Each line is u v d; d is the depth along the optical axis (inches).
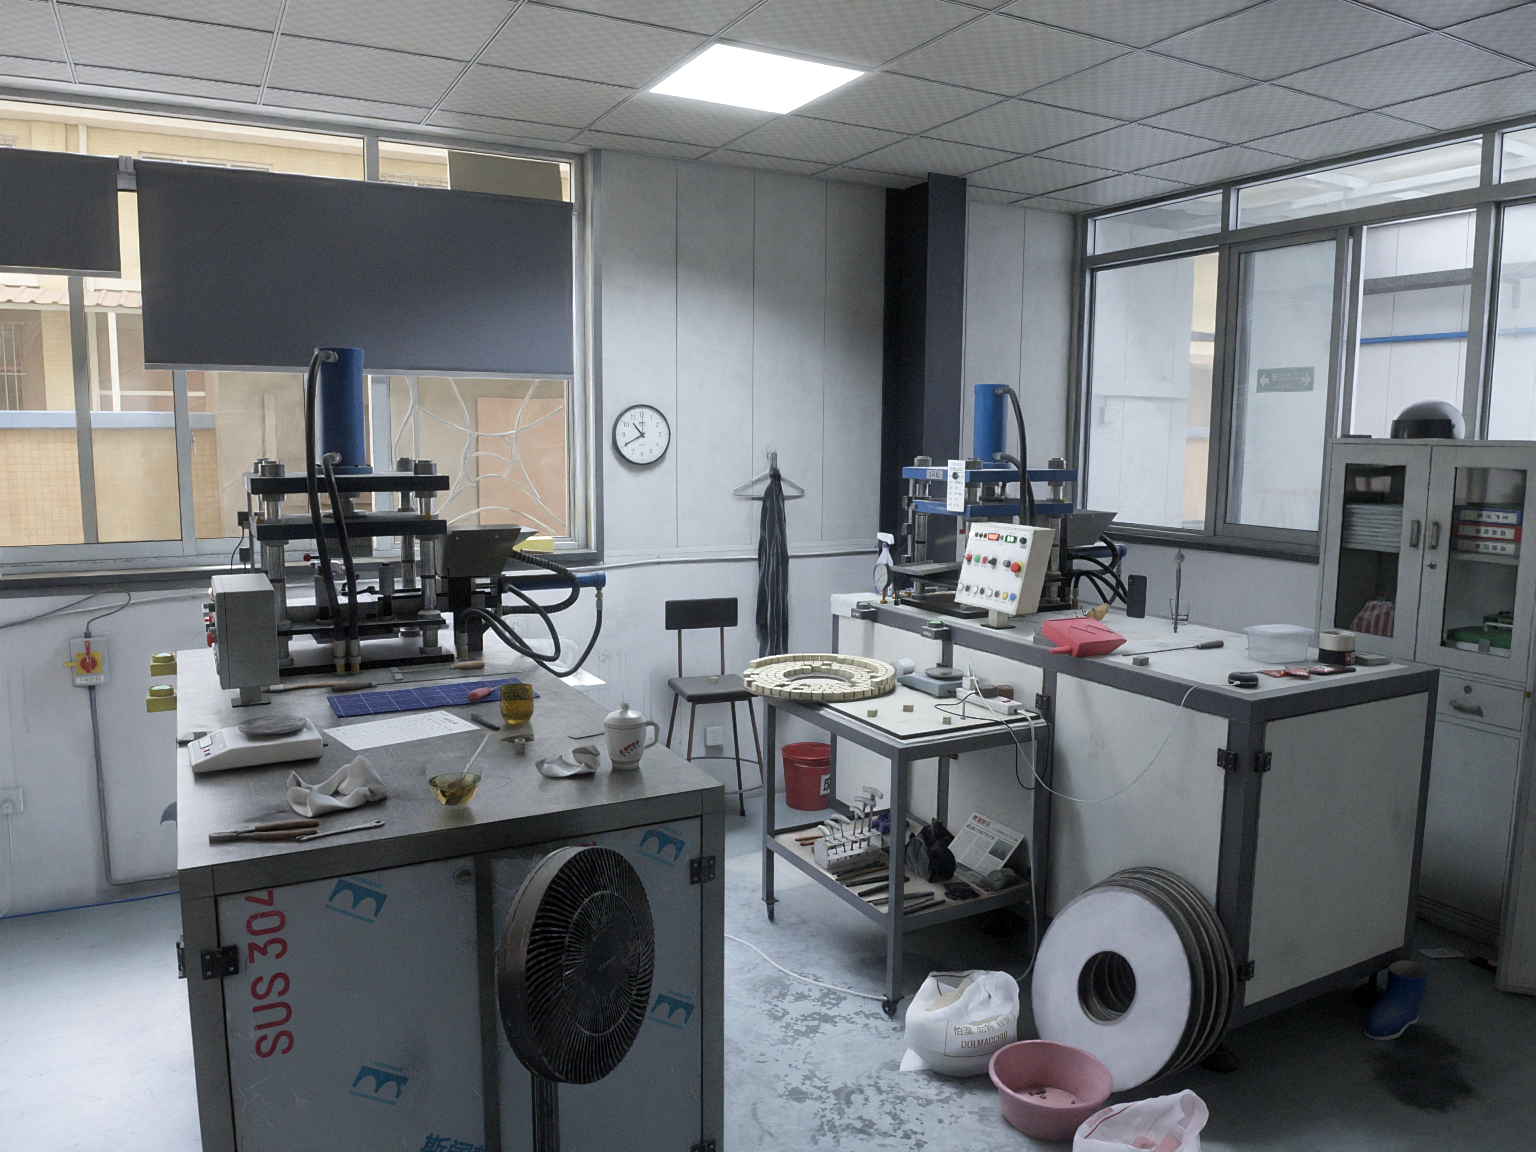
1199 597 211.99
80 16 123.08
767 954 148.85
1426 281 223.40
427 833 74.36
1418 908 159.77
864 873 145.77
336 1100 73.36
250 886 69.21
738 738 210.37
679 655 193.71
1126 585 228.45
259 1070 70.71
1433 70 137.62
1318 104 153.72
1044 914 143.31
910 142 178.98
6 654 151.57
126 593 158.03
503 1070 78.97
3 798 152.20
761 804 209.65
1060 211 232.16
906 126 169.59
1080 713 135.34
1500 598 161.06
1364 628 168.01
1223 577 206.77
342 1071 73.34
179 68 142.02
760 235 200.14
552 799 81.25
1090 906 126.11
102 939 149.36
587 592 192.30
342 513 126.93
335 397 124.99
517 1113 79.88
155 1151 104.97
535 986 63.77
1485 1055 123.40
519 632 184.88
